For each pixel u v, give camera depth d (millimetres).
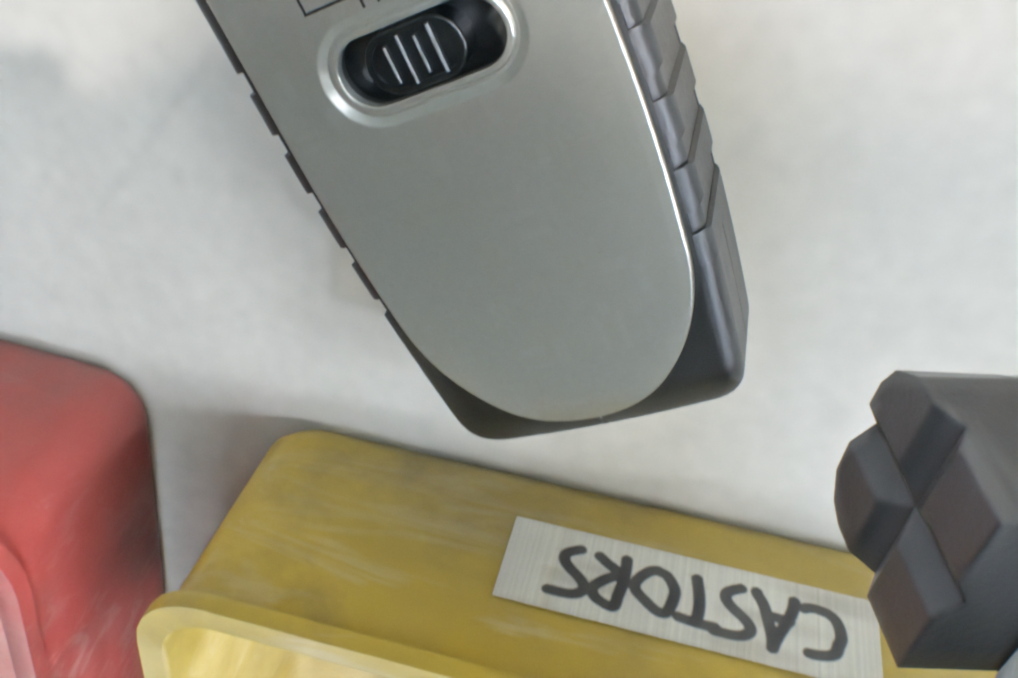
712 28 164
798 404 200
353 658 182
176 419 248
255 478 223
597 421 184
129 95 199
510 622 193
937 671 191
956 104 161
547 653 188
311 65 154
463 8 148
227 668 233
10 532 202
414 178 161
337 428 236
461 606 195
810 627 197
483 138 154
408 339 182
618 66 143
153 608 190
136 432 240
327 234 206
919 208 172
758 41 163
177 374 239
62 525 216
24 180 218
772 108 169
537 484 224
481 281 168
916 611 75
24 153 214
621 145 149
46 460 215
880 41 159
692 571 206
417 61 150
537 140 152
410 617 192
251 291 219
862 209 175
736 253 179
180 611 188
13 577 198
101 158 209
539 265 164
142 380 244
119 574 250
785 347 194
